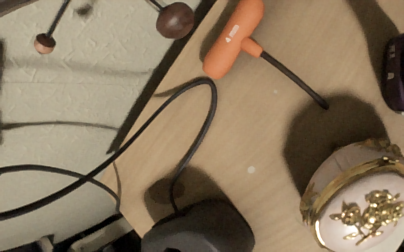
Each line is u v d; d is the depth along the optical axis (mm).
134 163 244
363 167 64
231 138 170
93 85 213
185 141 198
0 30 90
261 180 153
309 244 115
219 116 176
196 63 188
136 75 258
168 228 155
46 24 121
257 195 154
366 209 50
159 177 220
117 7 160
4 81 119
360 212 52
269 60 137
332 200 72
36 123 180
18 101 144
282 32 138
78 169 324
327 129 119
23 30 108
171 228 151
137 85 277
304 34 126
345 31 102
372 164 59
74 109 215
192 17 56
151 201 230
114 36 184
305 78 130
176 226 150
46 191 289
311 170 126
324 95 120
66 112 208
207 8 253
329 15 109
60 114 202
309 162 127
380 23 74
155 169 223
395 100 62
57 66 158
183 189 201
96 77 208
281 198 140
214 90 172
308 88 123
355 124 102
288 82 139
